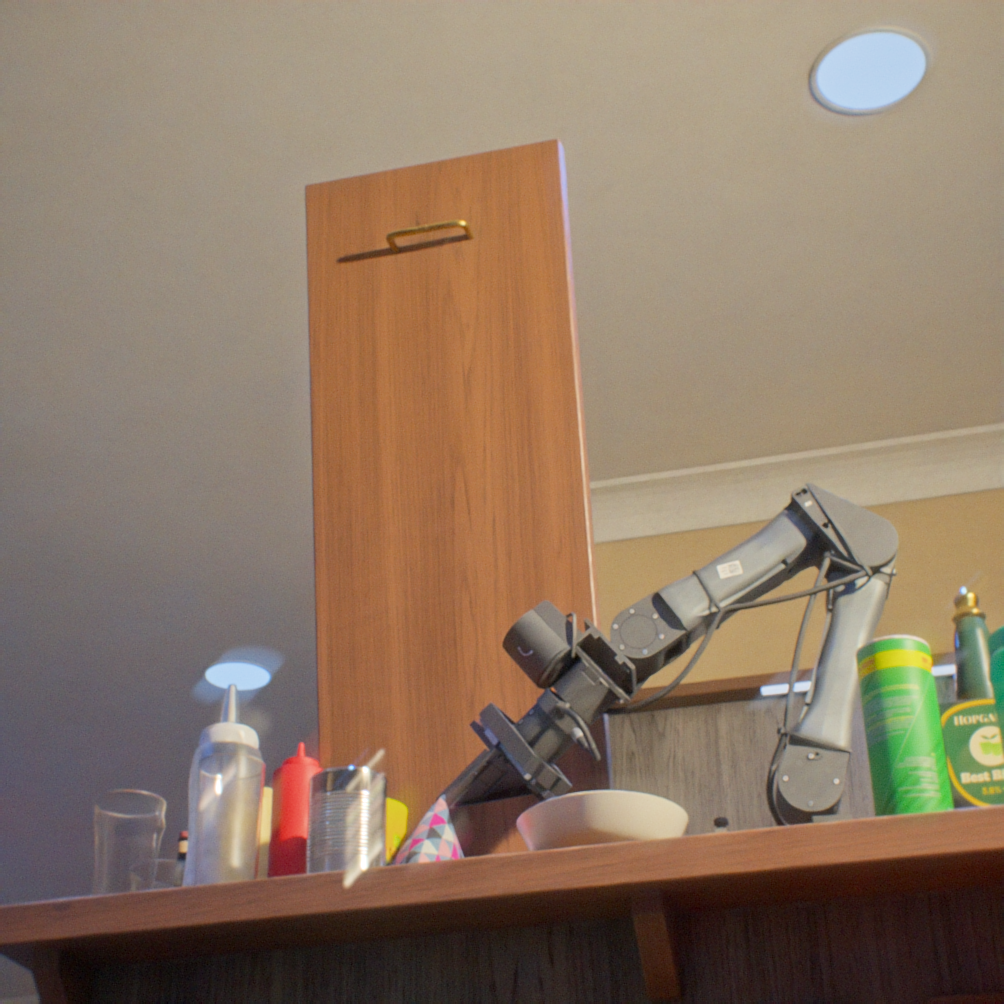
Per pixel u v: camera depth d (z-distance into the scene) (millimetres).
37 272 3370
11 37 2853
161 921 1627
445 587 2153
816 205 3235
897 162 3139
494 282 2267
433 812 1798
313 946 1672
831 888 1547
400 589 2166
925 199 3226
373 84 2953
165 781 5579
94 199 3192
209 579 4433
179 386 3702
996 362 3672
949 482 3937
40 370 3646
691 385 3726
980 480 3922
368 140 3069
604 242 3316
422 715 2109
